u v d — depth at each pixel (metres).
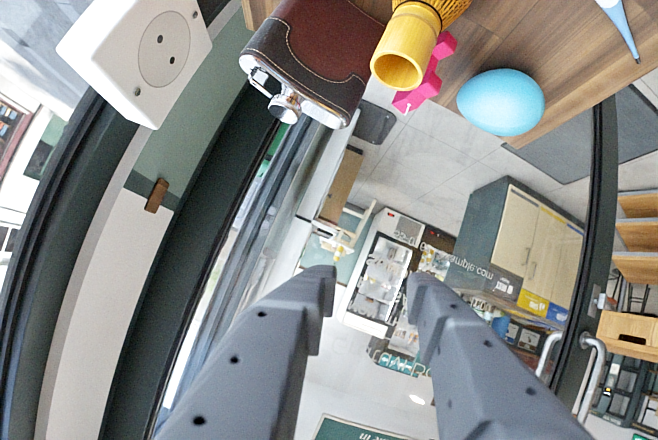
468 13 0.178
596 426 3.220
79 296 0.262
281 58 0.179
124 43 0.115
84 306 0.275
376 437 0.441
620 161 1.176
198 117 0.386
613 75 0.155
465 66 0.230
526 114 0.190
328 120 0.212
